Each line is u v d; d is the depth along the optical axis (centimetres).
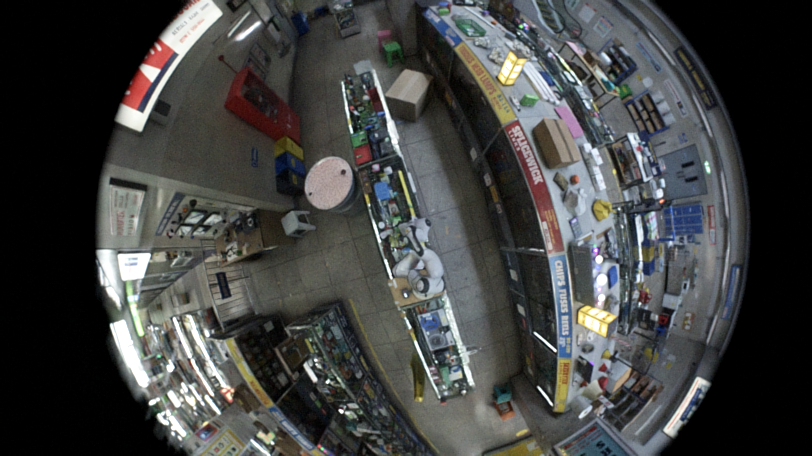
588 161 134.2
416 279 128.0
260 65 161.3
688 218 159.1
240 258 195.2
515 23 193.8
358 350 253.0
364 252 275.1
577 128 136.3
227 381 100.0
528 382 234.2
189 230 118.6
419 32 214.0
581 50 203.5
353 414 169.0
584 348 125.8
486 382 266.0
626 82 240.1
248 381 131.0
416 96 230.8
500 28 145.6
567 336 137.2
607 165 280.9
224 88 98.8
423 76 232.4
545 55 193.6
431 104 283.7
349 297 272.6
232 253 195.0
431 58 237.0
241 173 153.8
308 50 293.6
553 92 139.2
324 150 281.0
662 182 168.7
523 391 218.3
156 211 52.5
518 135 144.8
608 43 192.5
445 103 268.9
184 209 86.1
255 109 149.2
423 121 282.4
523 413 198.1
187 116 55.7
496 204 236.3
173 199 66.9
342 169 193.3
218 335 148.6
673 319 187.3
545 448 97.4
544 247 151.8
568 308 136.8
